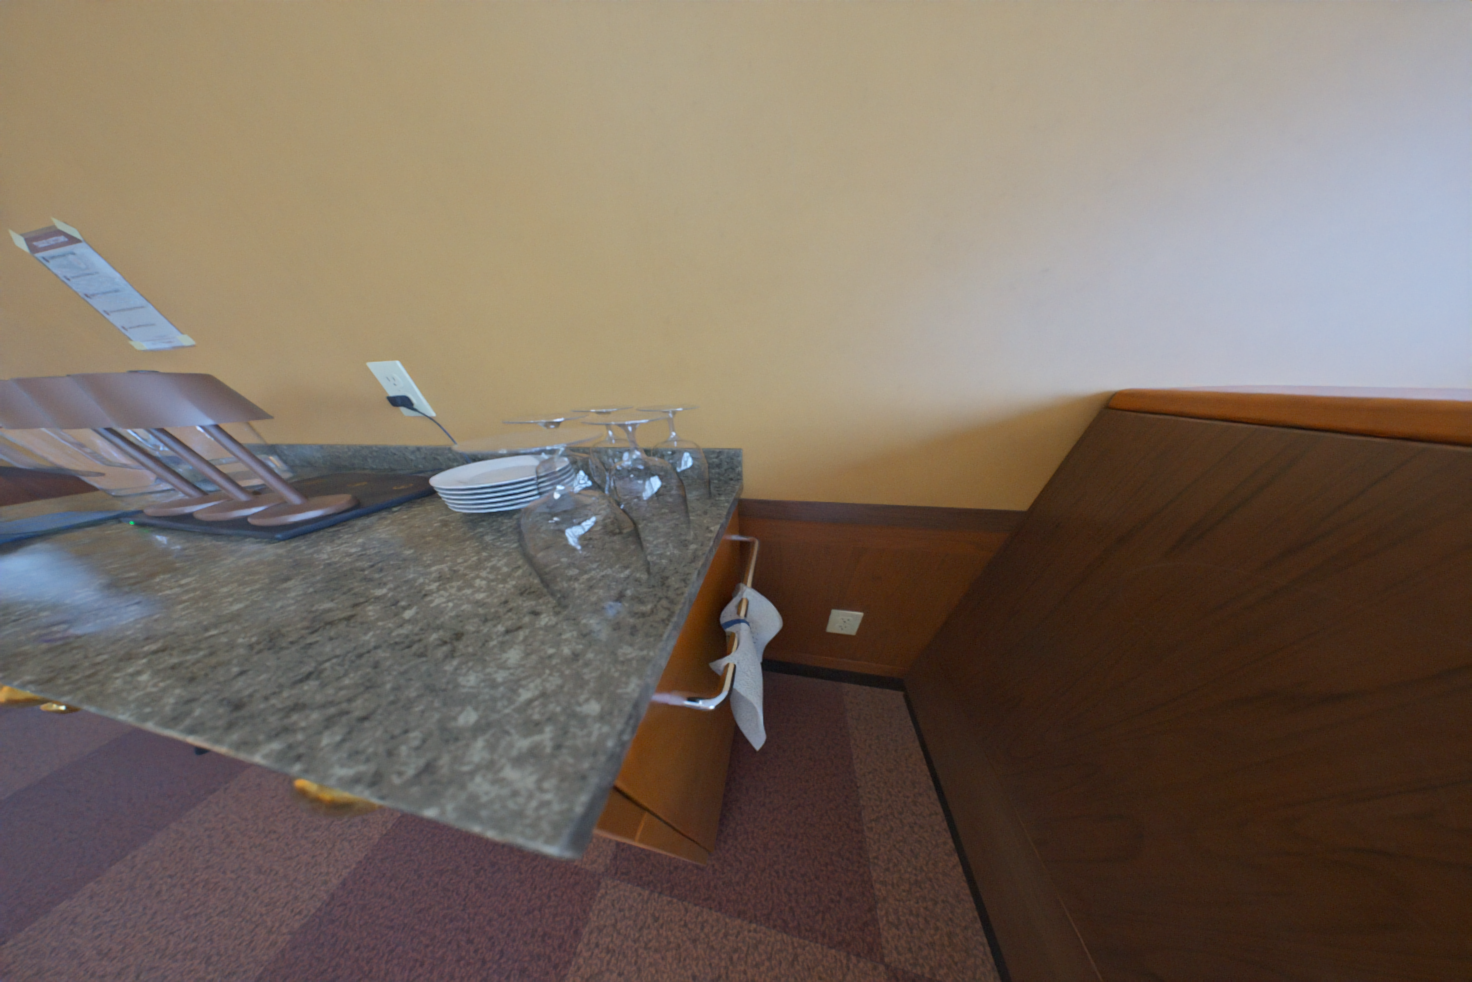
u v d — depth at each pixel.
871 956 0.465
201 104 0.324
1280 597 0.212
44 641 0.207
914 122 0.248
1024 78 0.226
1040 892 0.372
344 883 0.551
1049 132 0.239
